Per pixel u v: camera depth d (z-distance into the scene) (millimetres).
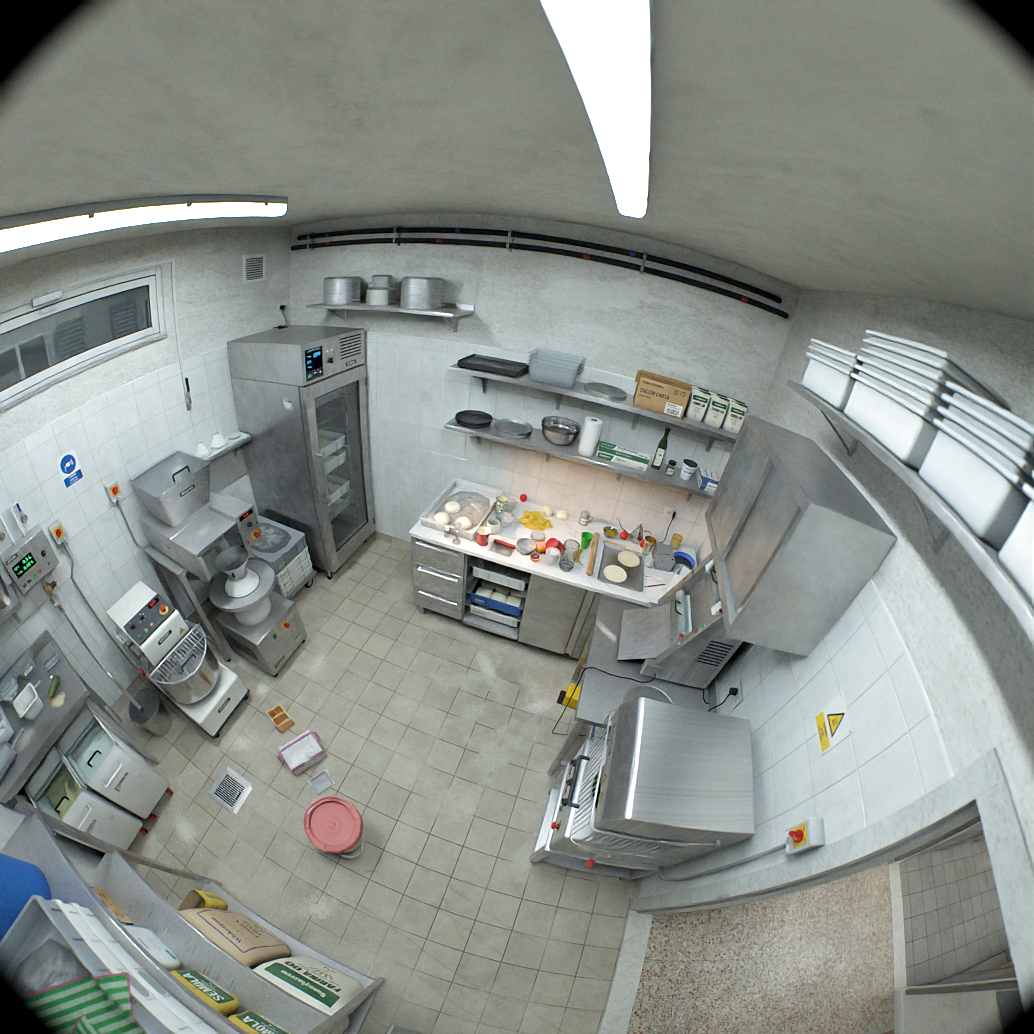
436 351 2564
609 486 2807
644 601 2334
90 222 444
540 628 2732
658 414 2144
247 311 2194
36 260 549
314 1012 448
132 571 1800
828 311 1394
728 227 1076
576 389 2264
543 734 2436
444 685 2629
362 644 2770
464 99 456
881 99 137
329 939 1126
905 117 138
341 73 302
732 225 1029
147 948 328
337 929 1190
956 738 427
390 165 918
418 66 319
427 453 3059
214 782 1625
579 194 1178
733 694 1580
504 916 1445
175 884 1002
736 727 1241
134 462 1676
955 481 433
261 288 2220
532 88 401
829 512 873
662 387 2081
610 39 174
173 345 1699
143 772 1225
